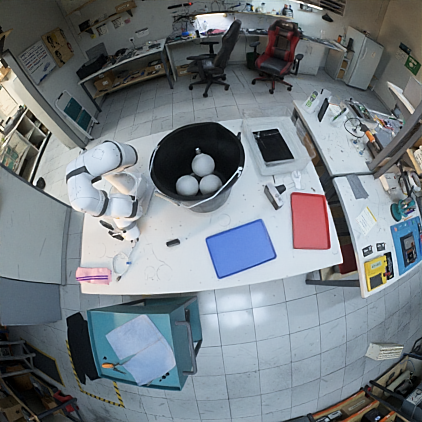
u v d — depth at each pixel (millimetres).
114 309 747
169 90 2367
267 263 689
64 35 933
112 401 1058
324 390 947
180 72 2421
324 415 733
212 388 1121
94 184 911
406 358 668
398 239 640
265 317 1300
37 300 1147
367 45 1096
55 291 1453
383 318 1082
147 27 1591
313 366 1081
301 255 682
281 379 1085
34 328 1355
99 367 588
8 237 876
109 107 2449
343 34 1389
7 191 883
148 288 701
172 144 643
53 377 1093
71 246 1677
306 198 755
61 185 2001
